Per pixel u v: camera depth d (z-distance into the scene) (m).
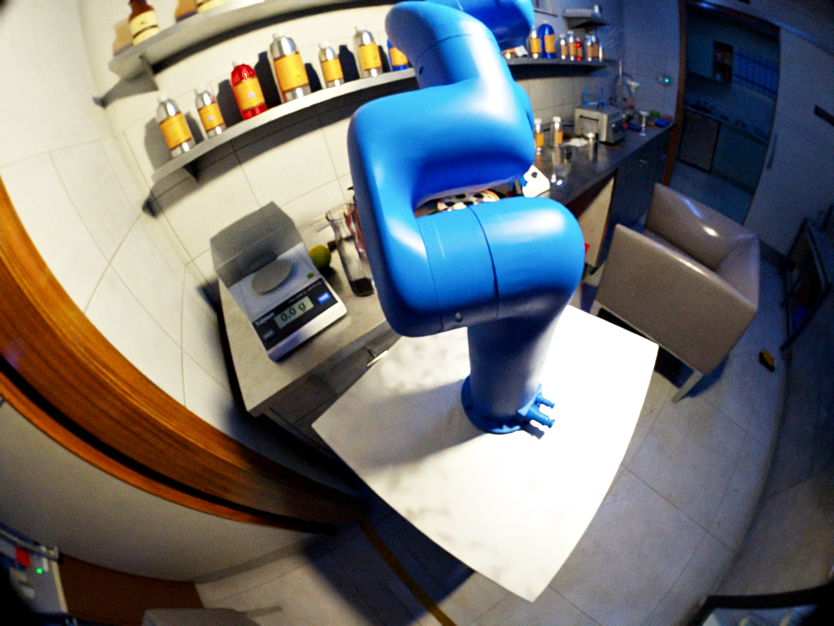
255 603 0.655
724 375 1.036
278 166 0.853
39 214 0.145
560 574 0.689
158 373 0.359
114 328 0.284
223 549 0.554
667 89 1.650
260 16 0.507
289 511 0.622
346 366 0.663
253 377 0.546
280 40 0.534
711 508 0.615
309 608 0.675
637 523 0.737
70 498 0.172
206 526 0.448
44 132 0.138
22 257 0.105
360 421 0.427
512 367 0.275
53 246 0.174
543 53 1.123
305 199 0.974
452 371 0.469
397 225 0.193
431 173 0.203
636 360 0.406
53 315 0.149
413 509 0.319
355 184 0.199
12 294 0.091
